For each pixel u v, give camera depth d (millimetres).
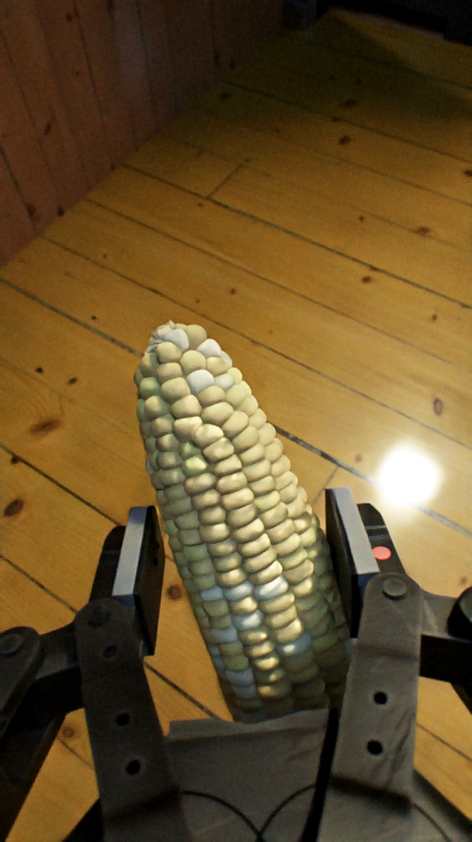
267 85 790
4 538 470
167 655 418
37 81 557
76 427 521
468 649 117
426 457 491
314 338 562
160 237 644
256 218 653
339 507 152
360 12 2435
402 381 532
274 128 739
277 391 532
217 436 144
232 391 149
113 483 491
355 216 648
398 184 673
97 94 628
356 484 481
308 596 151
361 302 583
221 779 94
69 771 384
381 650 106
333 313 577
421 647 121
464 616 116
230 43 783
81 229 656
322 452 498
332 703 155
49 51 553
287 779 92
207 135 737
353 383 533
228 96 780
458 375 533
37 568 456
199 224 652
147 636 140
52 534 470
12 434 520
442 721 390
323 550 162
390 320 569
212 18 728
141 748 93
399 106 752
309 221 647
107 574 145
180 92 743
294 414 518
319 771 93
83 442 513
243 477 145
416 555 448
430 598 127
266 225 647
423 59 806
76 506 481
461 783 371
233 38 783
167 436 147
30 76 548
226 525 145
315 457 496
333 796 82
